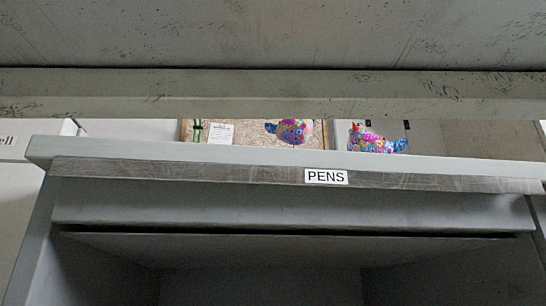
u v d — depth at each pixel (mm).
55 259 356
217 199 367
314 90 237
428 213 401
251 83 238
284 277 954
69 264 388
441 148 1310
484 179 396
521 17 205
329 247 488
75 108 241
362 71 246
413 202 405
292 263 710
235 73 242
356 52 233
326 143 1212
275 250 511
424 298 659
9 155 487
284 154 392
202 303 891
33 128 511
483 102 240
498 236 482
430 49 231
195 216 355
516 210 424
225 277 929
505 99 239
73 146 355
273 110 247
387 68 249
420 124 1347
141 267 693
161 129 1150
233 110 246
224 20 204
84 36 215
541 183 407
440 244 475
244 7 195
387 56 237
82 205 341
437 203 409
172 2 191
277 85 238
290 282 951
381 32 215
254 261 660
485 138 1098
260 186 382
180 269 919
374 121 1316
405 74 246
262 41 222
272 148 393
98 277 473
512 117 261
